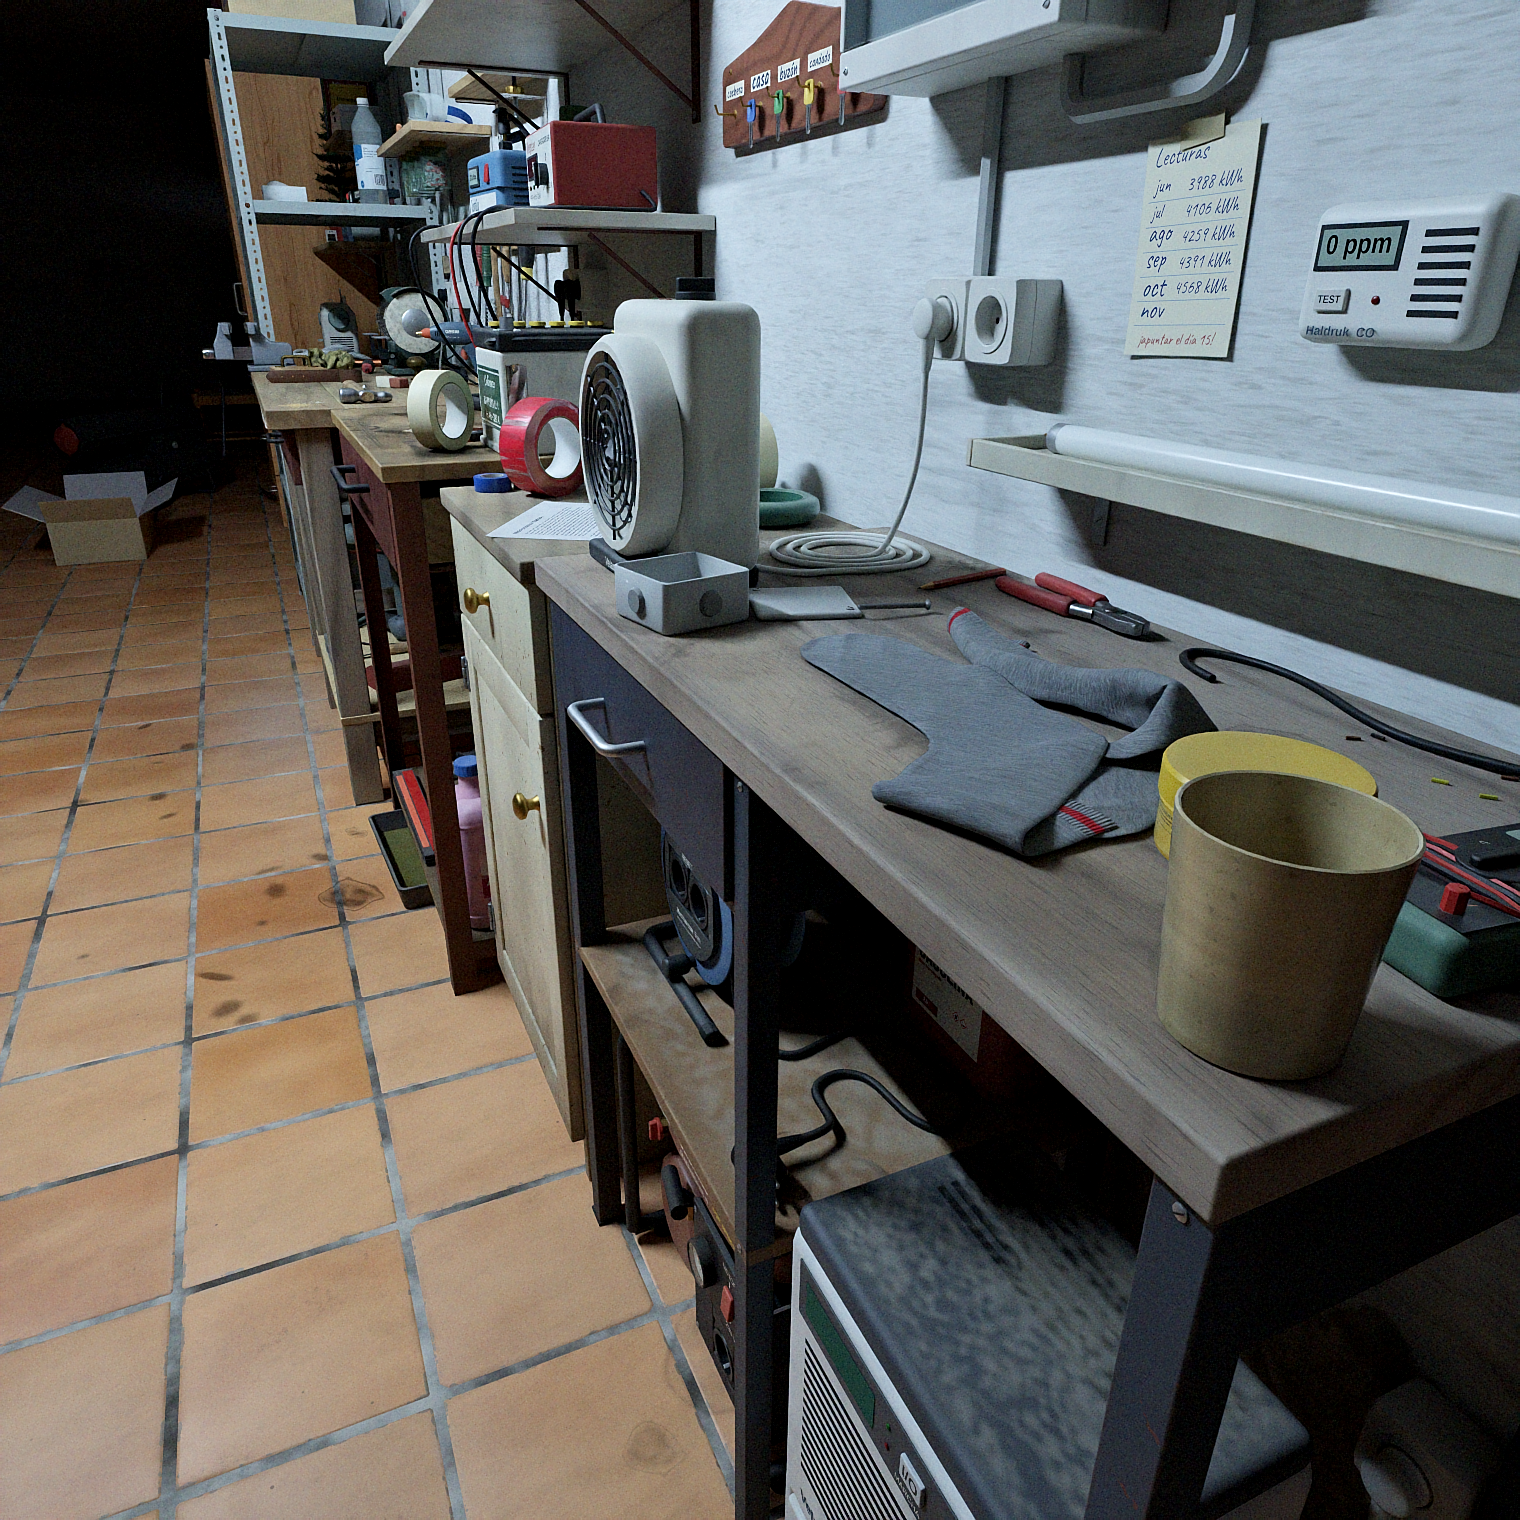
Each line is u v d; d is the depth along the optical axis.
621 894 1.300
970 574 0.985
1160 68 0.794
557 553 1.124
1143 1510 0.418
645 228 1.514
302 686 3.234
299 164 4.499
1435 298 0.607
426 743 1.642
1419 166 0.637
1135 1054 0.377
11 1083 1.624
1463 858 0.437
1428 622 0.676
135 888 2.147
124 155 8.983
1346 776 0.481
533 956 1.485
